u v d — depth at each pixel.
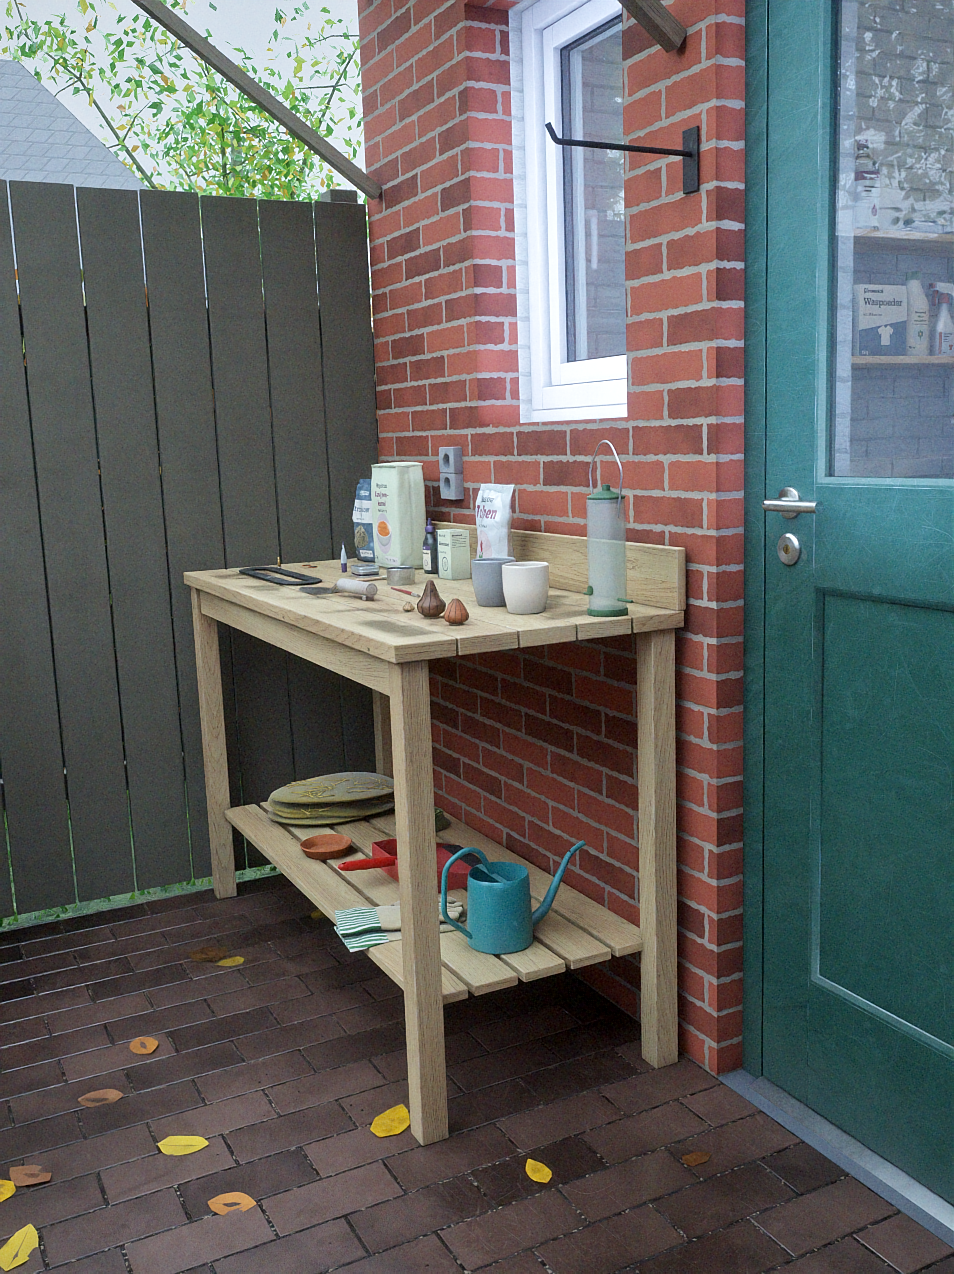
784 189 1.865
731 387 1.986
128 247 2.894
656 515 2.158
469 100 2.615
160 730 3.089
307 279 3.110
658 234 2.064
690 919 2.200
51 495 2.888
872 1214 1.789
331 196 3.171
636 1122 2.048
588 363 2.590
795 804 1.998
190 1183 1.921
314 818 2.930
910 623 1.749
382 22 2.953
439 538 2.689
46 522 2.891
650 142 2.056
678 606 2.083
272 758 3.242
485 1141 2.008
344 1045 2.344
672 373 2.071
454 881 2.489
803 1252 1.712
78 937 2.909
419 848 1.919
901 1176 1.861
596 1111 2.086
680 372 2.051
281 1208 1.851
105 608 2.983
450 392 2.841
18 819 2.953
